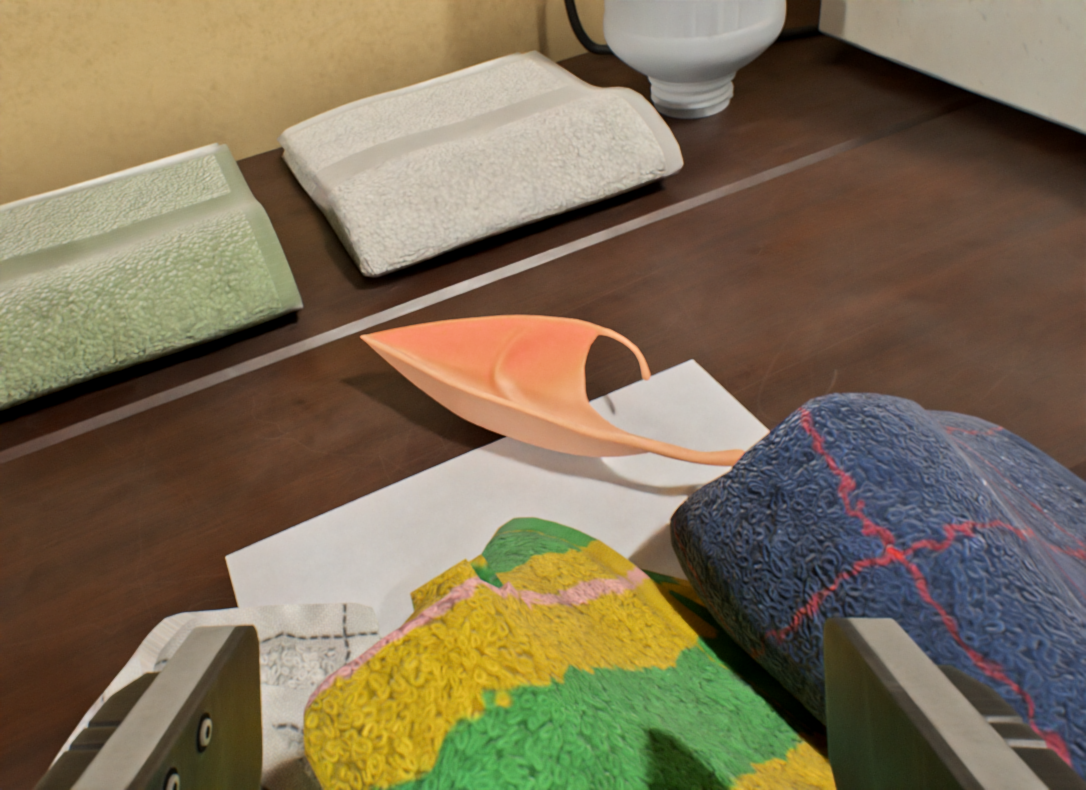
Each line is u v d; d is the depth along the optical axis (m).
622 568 0.214
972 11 0.430
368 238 0.393
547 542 0.216
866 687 0.104
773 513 0.186
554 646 0.160
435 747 0.137
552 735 0.140
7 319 0.358
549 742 0.139
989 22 0.424
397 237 0.391
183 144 0.526
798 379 0.322
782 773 0.163
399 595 0.272
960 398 0.306
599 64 0.556
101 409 0.360
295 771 0.201
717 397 0.319
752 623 0.186
